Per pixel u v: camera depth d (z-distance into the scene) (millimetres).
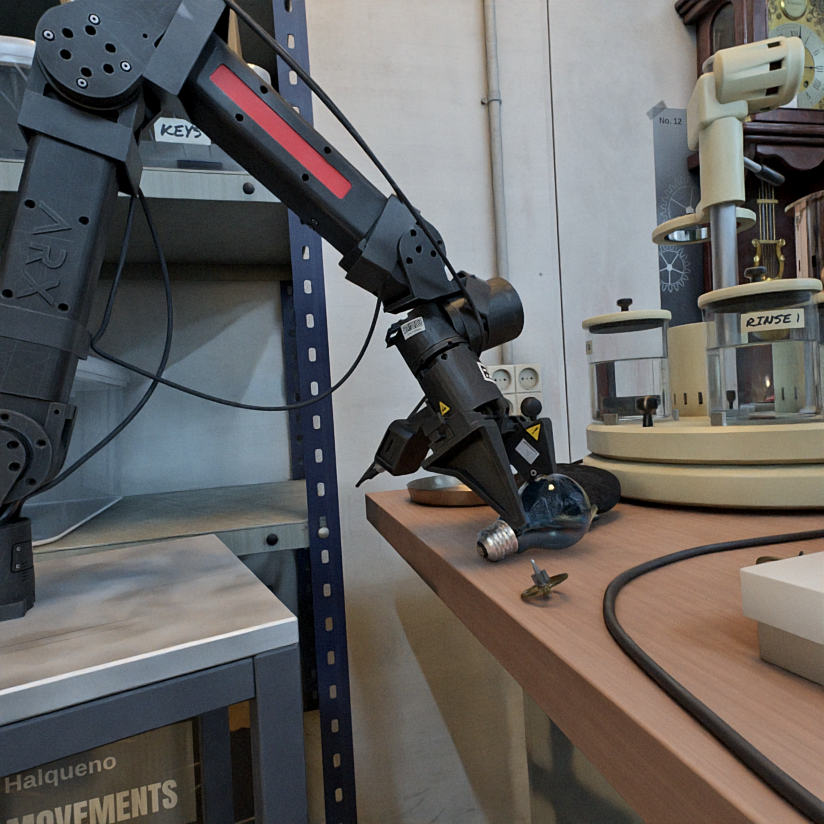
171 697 305
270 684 329
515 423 529
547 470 497
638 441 604
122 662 294
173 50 392
